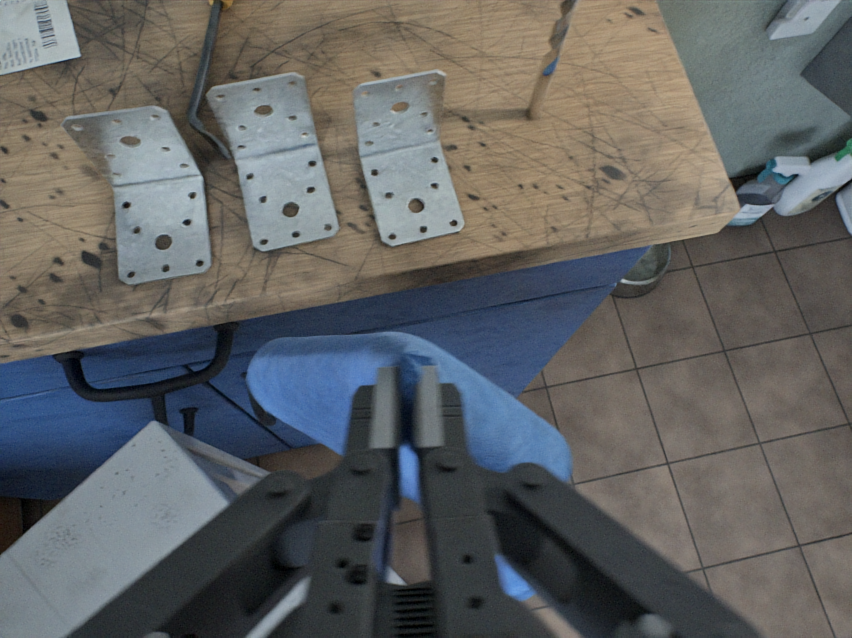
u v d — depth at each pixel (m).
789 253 1.428
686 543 1.212
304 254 0.394
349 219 0.403
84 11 0.446
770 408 1.308
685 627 0.110
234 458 0.495
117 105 0.423
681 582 0.118
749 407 1.306
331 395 0.247
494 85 0.443
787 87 1.167
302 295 0.395
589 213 0.413
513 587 0.223
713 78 1.085
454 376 0.206
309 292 0.393
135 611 0.114
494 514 0.140
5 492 0.947
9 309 0.373
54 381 0.535
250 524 0.131
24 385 0.529
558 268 0.538
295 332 0.548
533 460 0.254
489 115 0.435
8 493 0.959
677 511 1.231
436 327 0.624
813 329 1.370
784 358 1.345
